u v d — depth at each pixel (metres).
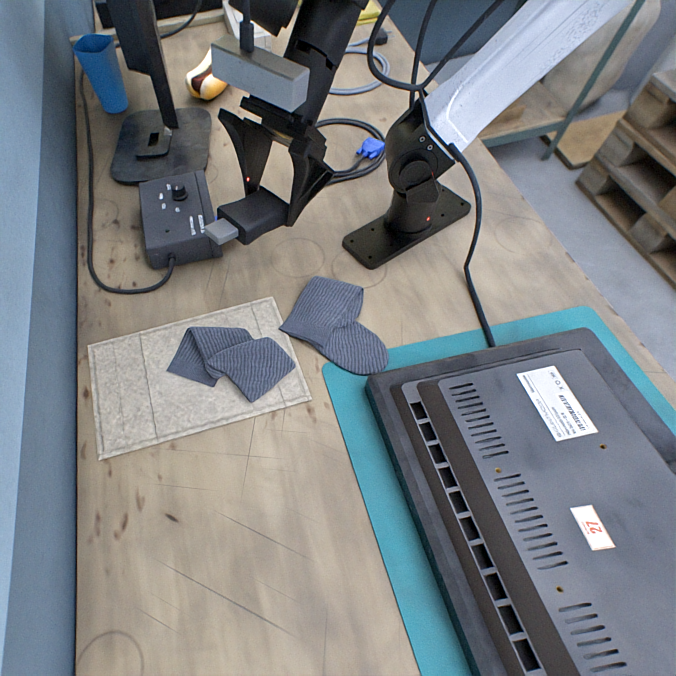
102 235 0.654
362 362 0.507
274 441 0.474
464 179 0.658
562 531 0.347
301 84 0.351
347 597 0.395
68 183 0.689
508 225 0.605
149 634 0.392
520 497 0.362
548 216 1.699
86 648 0.390
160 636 0.390
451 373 0.446
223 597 0.402
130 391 0.515
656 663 0.305
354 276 0.580
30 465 0.391
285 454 0.466
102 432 0.492
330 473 0.452
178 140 0.742
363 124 0.734
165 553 0.425
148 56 0.541
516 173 1.832
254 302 0.568
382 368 0.502
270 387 0.492
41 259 0.517
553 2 0.380
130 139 0.753
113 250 0.637
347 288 0.549
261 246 0.619
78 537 0.438
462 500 0.398
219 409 0.495
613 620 0.317
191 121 0.766
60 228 0.606
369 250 0.587
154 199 0.616
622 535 0.343
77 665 0.385
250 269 0.599
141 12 0.503
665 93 1.402
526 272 0.563
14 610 0.326
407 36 1.838
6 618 0.316
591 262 1.573
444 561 0.377
